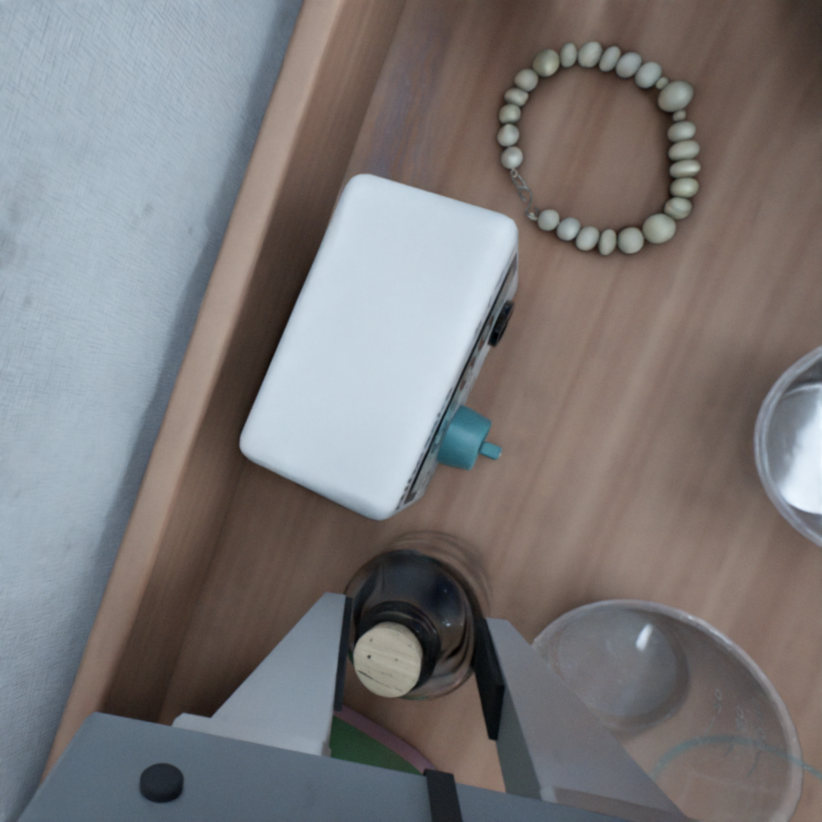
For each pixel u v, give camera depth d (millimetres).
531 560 252
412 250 198
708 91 242
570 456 249
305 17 230
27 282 175
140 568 238
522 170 261
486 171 265
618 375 246
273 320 264
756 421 231
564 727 144
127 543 240
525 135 262
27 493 204
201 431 238
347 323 203
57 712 267
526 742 138
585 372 249
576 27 258
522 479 254
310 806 100
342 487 201
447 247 195
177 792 100
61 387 202
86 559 248
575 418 250
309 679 154
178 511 243
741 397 233
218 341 234
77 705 243
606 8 255
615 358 246
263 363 270
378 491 197
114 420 234
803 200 231
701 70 244
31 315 181
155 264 225
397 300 199
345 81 250
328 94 241
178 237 232
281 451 208
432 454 221
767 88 237
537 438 253
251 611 286
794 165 233
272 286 252
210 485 262
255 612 285
